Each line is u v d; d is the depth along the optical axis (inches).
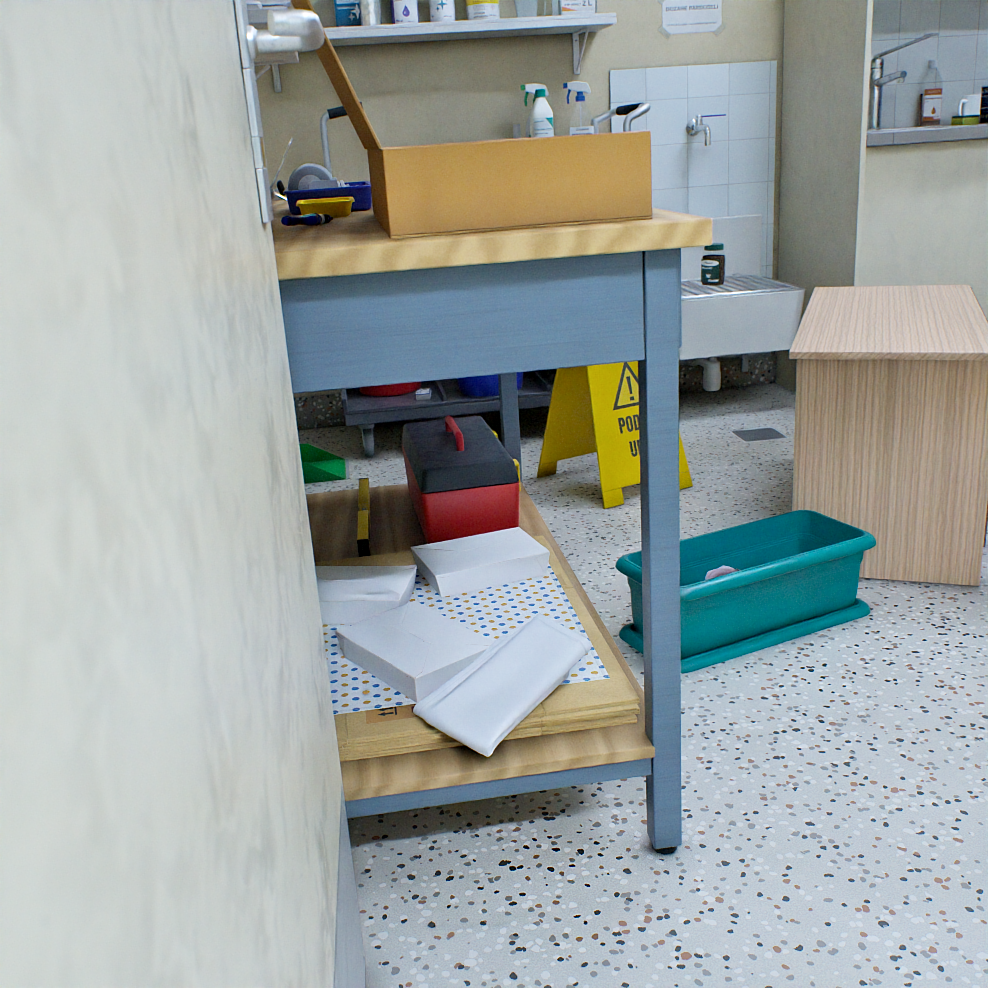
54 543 11.72
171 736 16.29
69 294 13.20
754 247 150.48
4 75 11.57
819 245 139.53
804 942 50.67
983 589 86.40
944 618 81.93
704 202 148.60
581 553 99.35
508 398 97.73
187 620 18.26
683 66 142.43
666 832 56.85
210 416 22.55
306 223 55.81
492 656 57.52
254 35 35.19
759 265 151.41
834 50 129.78
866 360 83.98
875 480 86.82
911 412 84.12
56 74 13.56
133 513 15.30
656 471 50.20
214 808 19.00
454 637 61.33
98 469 13.73
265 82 135.61
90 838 11.97
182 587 18.11
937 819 58.80
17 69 12.03
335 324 45.98
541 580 73.20
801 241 144.81
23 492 10.91
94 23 15.80
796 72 140.76
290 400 40.80
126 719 13.90
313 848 33.89
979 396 82.04
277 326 38.58
